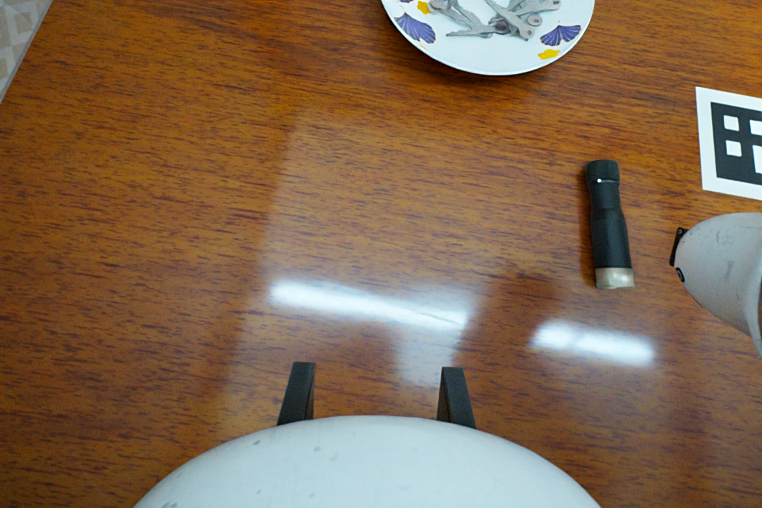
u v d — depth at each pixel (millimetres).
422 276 342
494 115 391
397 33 411
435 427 62
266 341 319
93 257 328
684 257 196
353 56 400
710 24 442
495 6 401
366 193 360
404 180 366
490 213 362
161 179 351
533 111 395
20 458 286
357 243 346
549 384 324
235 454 58
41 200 339
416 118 385
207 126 368
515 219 362
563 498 57
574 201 371
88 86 371
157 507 55
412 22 384
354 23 411
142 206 343
